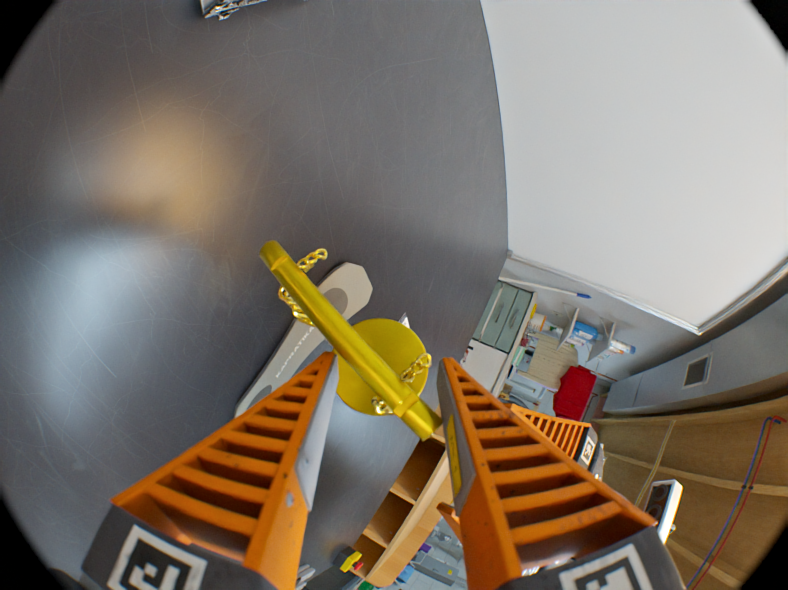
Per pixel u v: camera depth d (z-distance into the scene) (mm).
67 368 95
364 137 269
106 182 100
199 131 140
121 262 124
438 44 300
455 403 88
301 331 285
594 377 2548
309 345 302
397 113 295
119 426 134
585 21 270
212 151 154
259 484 56
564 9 271
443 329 696
